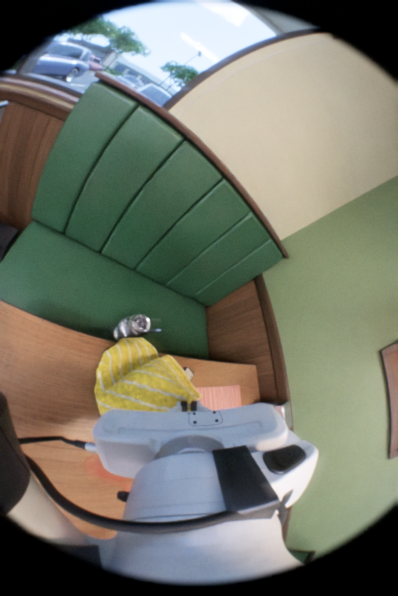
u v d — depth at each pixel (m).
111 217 0.551
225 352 0.926
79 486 0.117
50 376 0.201
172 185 0.500
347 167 0.465
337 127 0.317
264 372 0.718
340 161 0.453
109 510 0.110
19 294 0.364
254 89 0.284
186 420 0.146
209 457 0.069
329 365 0.519
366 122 0.217
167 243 0.691
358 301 0.509
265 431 0.113
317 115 0.308
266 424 0.124
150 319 0.757
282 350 0.700
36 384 0.175
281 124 0.391
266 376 0.702
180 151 0.411
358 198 0.579
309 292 0.704
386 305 0.400
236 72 0.231
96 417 0.226
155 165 0.436
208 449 0.104
